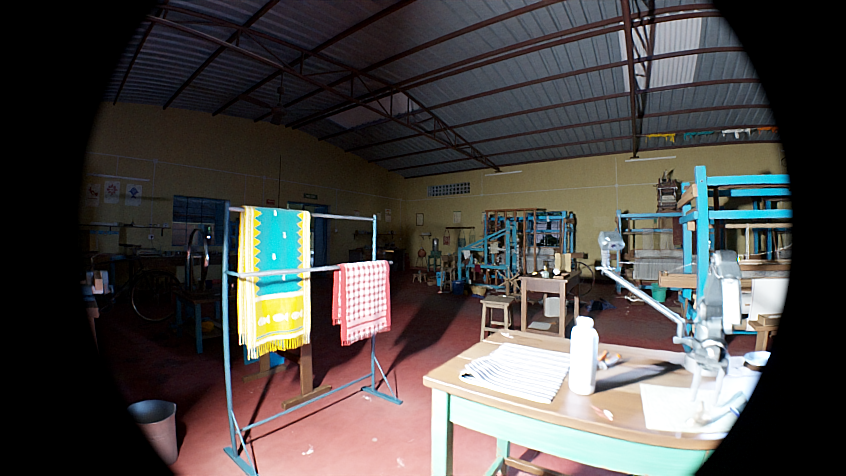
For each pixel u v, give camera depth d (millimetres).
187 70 4324
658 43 4091
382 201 11000
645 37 4044
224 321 1456
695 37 3783
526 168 9511
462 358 1126
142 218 5303
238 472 1344
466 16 3744
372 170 10606
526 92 5802
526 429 813
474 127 7452
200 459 1376
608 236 1207
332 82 5519
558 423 735
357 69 5091
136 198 5208
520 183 9601
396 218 11623
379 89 6021
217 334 3033
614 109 6020
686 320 2595
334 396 2243
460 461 1559
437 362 2954
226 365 1447
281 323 1700
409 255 11938
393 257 11363
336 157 9339
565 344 1265
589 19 3842
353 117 7470
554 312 3933
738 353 2715
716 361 666
